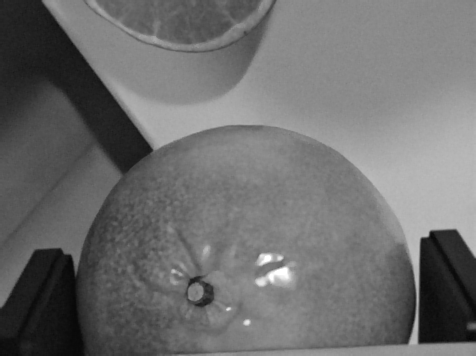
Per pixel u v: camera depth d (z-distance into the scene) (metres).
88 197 0.434
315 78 0.272
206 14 0.234
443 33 0.247
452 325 0.147
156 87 0.298
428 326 0.168
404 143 0.275
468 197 0.278
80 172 0.432
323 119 0.280
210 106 0.294
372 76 0.264
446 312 0.152
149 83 0.298
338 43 0.261
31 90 0.412
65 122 0.413
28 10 0.434
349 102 0.273
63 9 0.292
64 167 0.416
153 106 0.303
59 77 0.425
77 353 0.173
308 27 0.262
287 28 0.265
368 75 0.264
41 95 0.412
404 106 0.266
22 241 0.392
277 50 0.271
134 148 0.469
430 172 0.278
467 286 0.146
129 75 0.299
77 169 0.430
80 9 0.289
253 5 0.226
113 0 0.243
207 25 0.235
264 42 0.271
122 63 0.297
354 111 0.274
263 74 0.278
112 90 0.307
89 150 0.438
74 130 0.419
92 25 0.291
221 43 0.237
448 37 0.247
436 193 0.282
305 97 0.278
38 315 0.146
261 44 0.272
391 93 0.265
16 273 0.386
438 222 0.289
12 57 0.420
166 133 0.309
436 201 0.284
